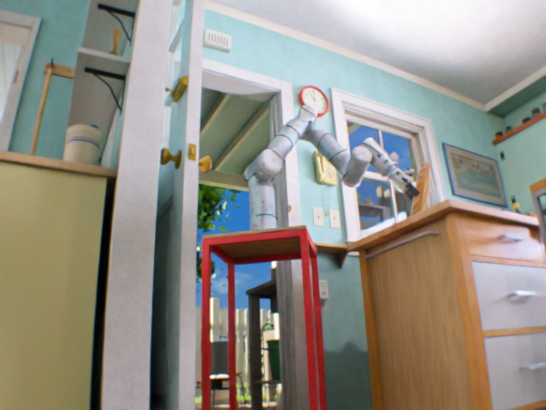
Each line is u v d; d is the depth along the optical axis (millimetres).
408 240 1710
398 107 3333
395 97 3360
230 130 4108
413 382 1665
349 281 2541
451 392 1489
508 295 1591
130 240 1068
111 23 1501
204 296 1770
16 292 950
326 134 2247
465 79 3591
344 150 2201
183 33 1561
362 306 2524
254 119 3856
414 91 3516
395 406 1729
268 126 4067
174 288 1186
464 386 1443
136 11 1455
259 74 2749
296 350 2216
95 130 1198
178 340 1097
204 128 3887
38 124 1947
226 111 3807
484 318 1482
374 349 1878
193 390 1063
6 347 900
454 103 3757
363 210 3162
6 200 1006
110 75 1350
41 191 1054
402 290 1805
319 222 2579
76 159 1143
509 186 3654
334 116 2924
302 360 2212
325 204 2654
